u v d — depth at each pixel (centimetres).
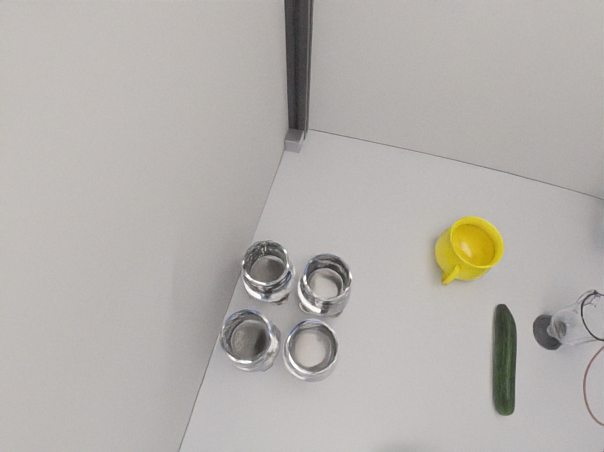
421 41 53.1
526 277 62.8
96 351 24.5
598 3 36.8
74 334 21.6
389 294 61.7
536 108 57.2
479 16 46.5
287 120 73.0
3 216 14.6
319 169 74.6
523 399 52.8
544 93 54.0
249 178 54.9
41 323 18.4
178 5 24.2
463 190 72.0
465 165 75.1
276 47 52.0
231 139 42.8
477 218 58.1
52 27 14.5
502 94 57.1
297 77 63.4
